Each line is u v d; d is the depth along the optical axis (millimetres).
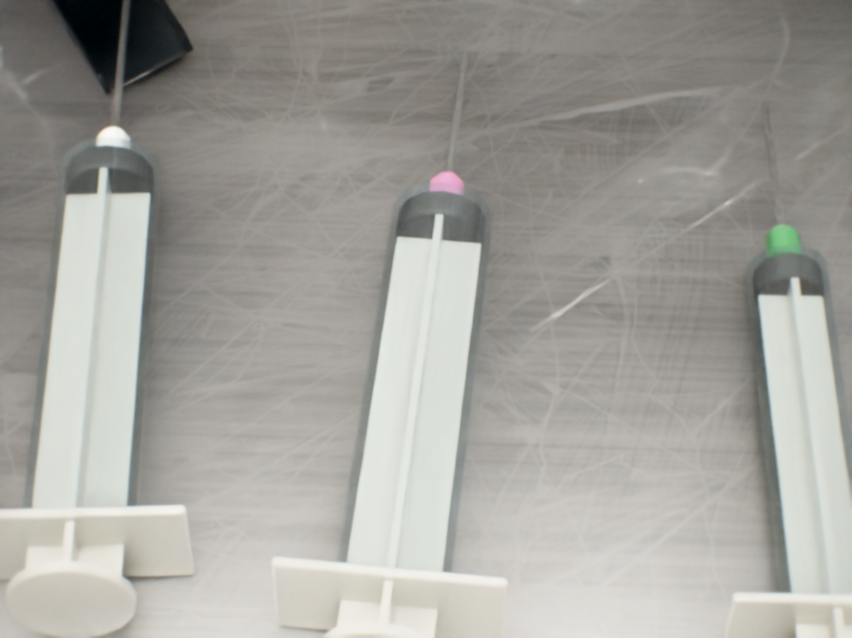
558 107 446
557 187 431
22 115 444
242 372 398
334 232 422
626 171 434
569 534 374
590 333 405
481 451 386
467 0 468
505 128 442
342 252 419
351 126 442
